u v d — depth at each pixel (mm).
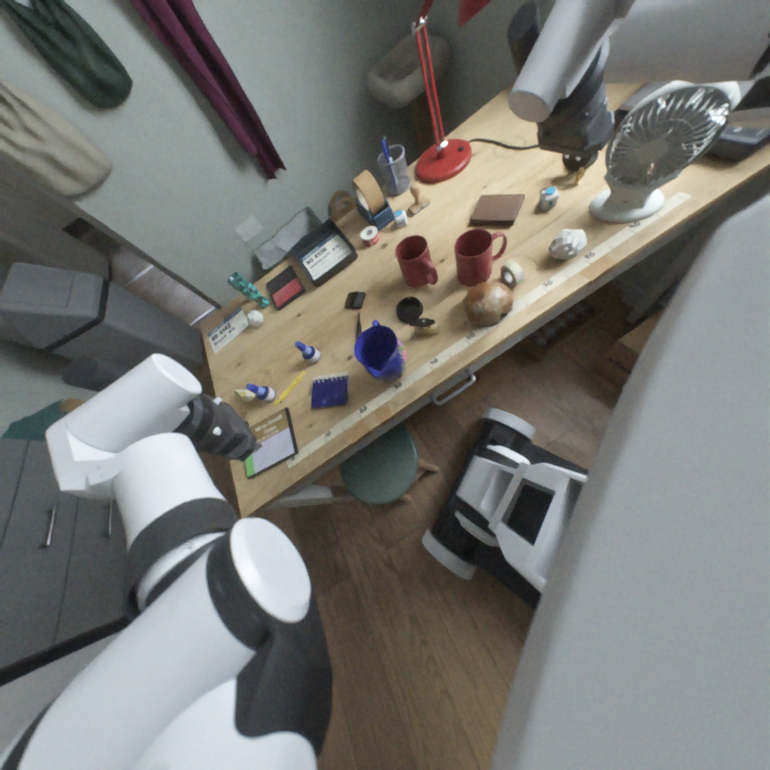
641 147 521
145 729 148
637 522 57
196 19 1091
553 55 371
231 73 1205
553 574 116
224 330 926
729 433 53
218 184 1491
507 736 85
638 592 52
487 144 846
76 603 1112
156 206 1444
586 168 695
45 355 1927
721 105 464
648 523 55
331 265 865
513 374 1283
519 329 601
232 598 163
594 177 678
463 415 1295
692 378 62
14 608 1011
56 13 998
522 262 653
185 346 1969
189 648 156
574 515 128
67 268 2650
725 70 301
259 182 1566
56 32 1022
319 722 162
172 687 152
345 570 1212
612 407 1121
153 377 306
